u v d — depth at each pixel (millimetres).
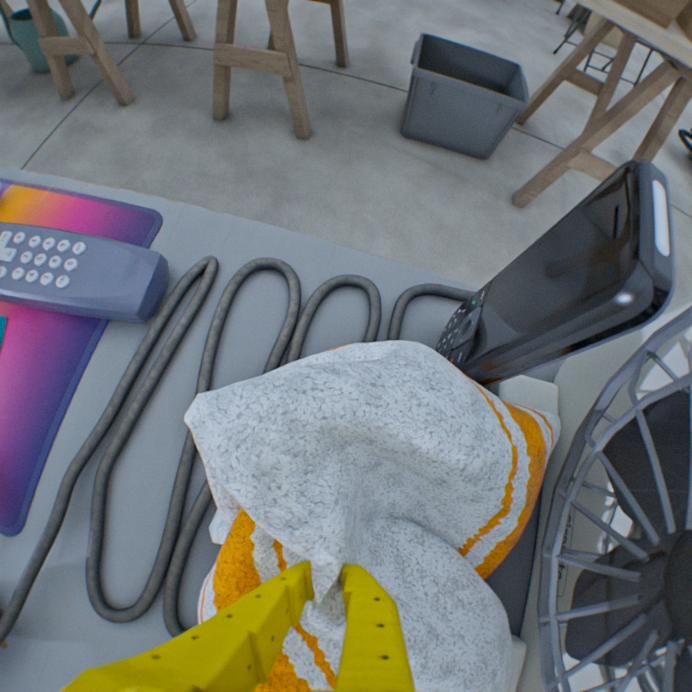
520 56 1728
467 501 120
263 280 206
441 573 131
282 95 1341
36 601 135
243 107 1294
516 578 167
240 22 1533
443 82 1055
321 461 101
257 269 204
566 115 1564
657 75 676
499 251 1190
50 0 1591
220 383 183
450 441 103
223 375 185
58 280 167
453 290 210
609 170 983
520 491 120
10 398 165
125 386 170
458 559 137
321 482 98
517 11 2026
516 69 1166
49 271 169
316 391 97
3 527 143
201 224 214
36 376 171
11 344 174
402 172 1259
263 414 91
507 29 1855
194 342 189
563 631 128
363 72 1455
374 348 150
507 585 165
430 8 1812
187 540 151
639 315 69
